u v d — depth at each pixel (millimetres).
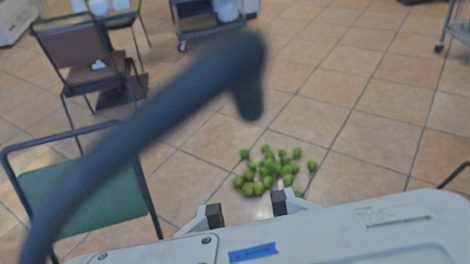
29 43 4110
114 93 2750
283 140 2040
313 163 1777
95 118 2530
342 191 1674
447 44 2698
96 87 2045
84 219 913
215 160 1980
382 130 1992
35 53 3806
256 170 1870
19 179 836
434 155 1781
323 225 138
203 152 2052
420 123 1995
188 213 1695
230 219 1631
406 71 2465
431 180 1655
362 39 2972
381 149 1869
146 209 942
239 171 1881
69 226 912
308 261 119
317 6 3774
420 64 2515
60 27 2060
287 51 2985
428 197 141
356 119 2105
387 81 2394
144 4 4782
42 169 838
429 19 3112
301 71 2671
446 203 134
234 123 2244
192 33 3135
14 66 3581
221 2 3214
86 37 1760
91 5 2063
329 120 2133
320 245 126
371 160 1813
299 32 3280
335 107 2233
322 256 120
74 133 818
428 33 2893
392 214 134
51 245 61
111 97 2703
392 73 2469
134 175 895
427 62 2524
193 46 3355
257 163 1913
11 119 2691
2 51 4013
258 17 3751
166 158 2054
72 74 2072
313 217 145
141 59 3276
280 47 3069
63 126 2502
